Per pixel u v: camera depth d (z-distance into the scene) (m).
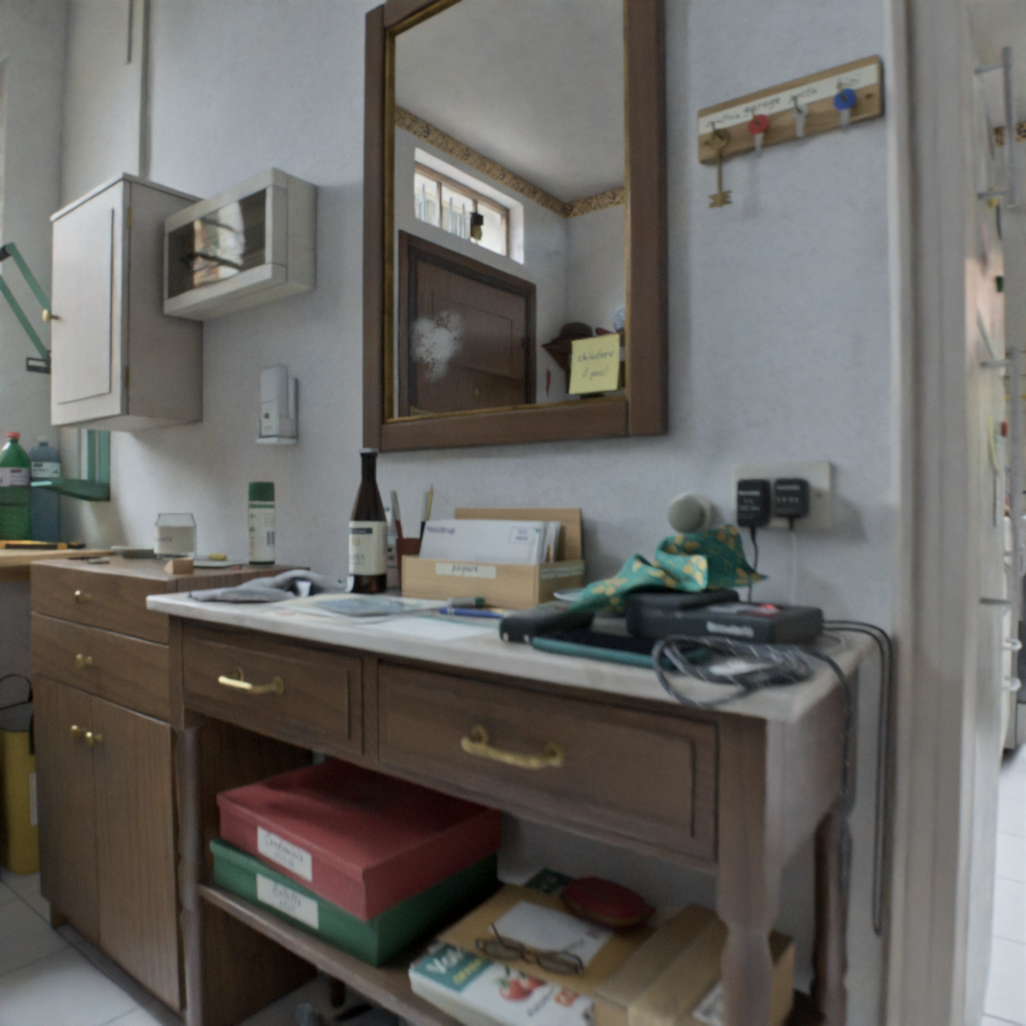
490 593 0.996
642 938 0.868
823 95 0.837
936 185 0.771
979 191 0.928
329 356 1.395
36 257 2.110
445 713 0.762
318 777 1.177
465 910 1.029
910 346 0.782
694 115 0.949
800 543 0.875
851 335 0.838
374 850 0.926
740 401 0.918
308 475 1.436
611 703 0.654
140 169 1.825
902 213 0.783
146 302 1.559
